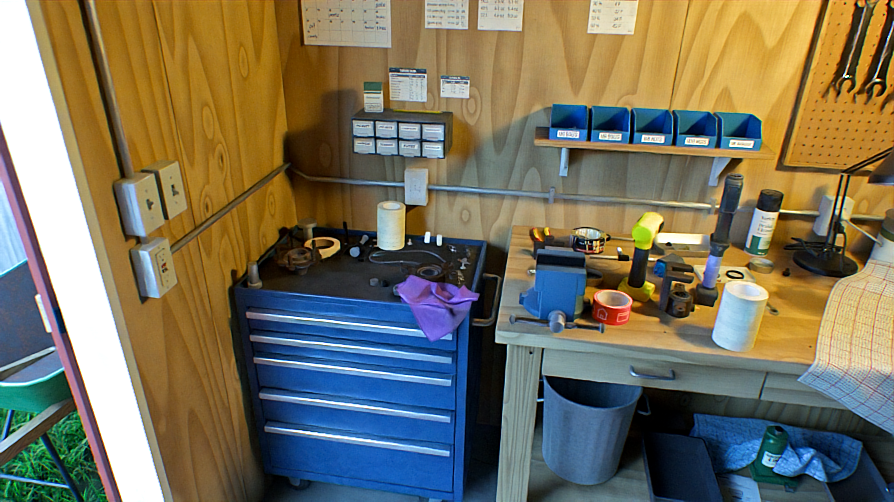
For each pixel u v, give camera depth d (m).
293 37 1.861
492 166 1.938
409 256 1.902
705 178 1.841
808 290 1.630
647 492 1.850
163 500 1.470
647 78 1.742
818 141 1.717
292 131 2.001
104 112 1.158
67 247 1.169
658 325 1.462
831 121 1.688
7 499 1.994
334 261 1.871
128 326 1.283
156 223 1.276
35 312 2.277
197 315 1.550
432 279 1.683
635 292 1.569
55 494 2.076
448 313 1.578
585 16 1.697
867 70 1.617
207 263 1.576
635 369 1.473
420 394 1.742
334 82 1.903
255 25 1.722
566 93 1.798
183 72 1.399
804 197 1.816
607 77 1.759
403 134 1.788
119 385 1.316
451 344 1.645
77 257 1.176
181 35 1.379
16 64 1.013
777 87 1.695
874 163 1.718
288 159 2.029
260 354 1.766
